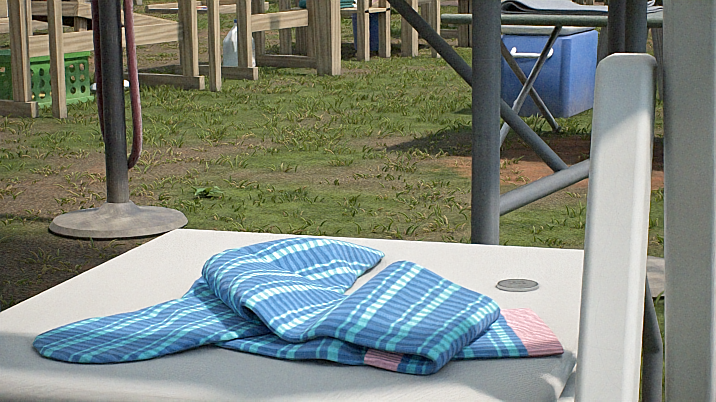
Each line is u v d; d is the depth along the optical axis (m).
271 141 4.633
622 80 0.591
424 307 0.687
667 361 0.677
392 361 0.657
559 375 0.655
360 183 3.814
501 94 5.225
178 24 6.222
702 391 0.680
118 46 3.176
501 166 4.068
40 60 5.595
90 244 3.079
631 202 0.582
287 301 0.708
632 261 0.578
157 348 0.683
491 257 0.890
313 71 7.100
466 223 3.262
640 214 0.582
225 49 6.910
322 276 0.812
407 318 0.674
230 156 4.166
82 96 5.825
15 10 5.270
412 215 3.363
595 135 0.592
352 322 0.672
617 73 0.592
